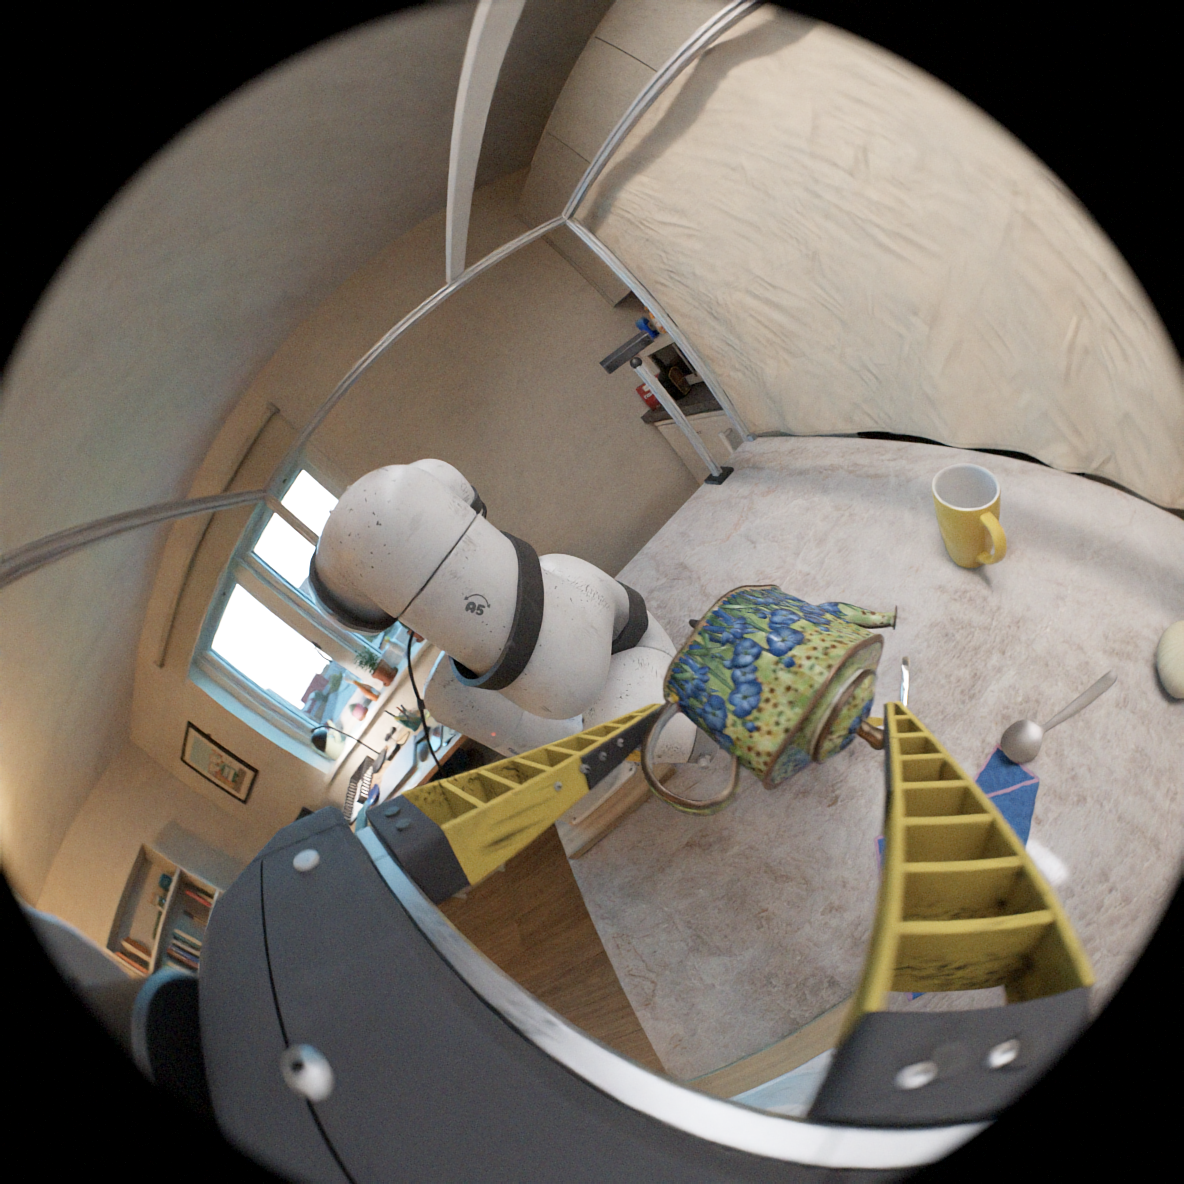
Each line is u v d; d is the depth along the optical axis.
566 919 1.213
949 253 0.132
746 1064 0.137
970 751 0.207
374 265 0.895
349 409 1.156
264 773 1.549
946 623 0.289
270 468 1.090
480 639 0.188
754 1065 0.133
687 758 0.262
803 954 0.204
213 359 0.581
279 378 0.959
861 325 0.357
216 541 1.075
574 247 1.049
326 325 0.947
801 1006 0.165
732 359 0.670
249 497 0.446
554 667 0.204
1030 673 0.183
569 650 0.208
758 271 0.403
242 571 1.291
